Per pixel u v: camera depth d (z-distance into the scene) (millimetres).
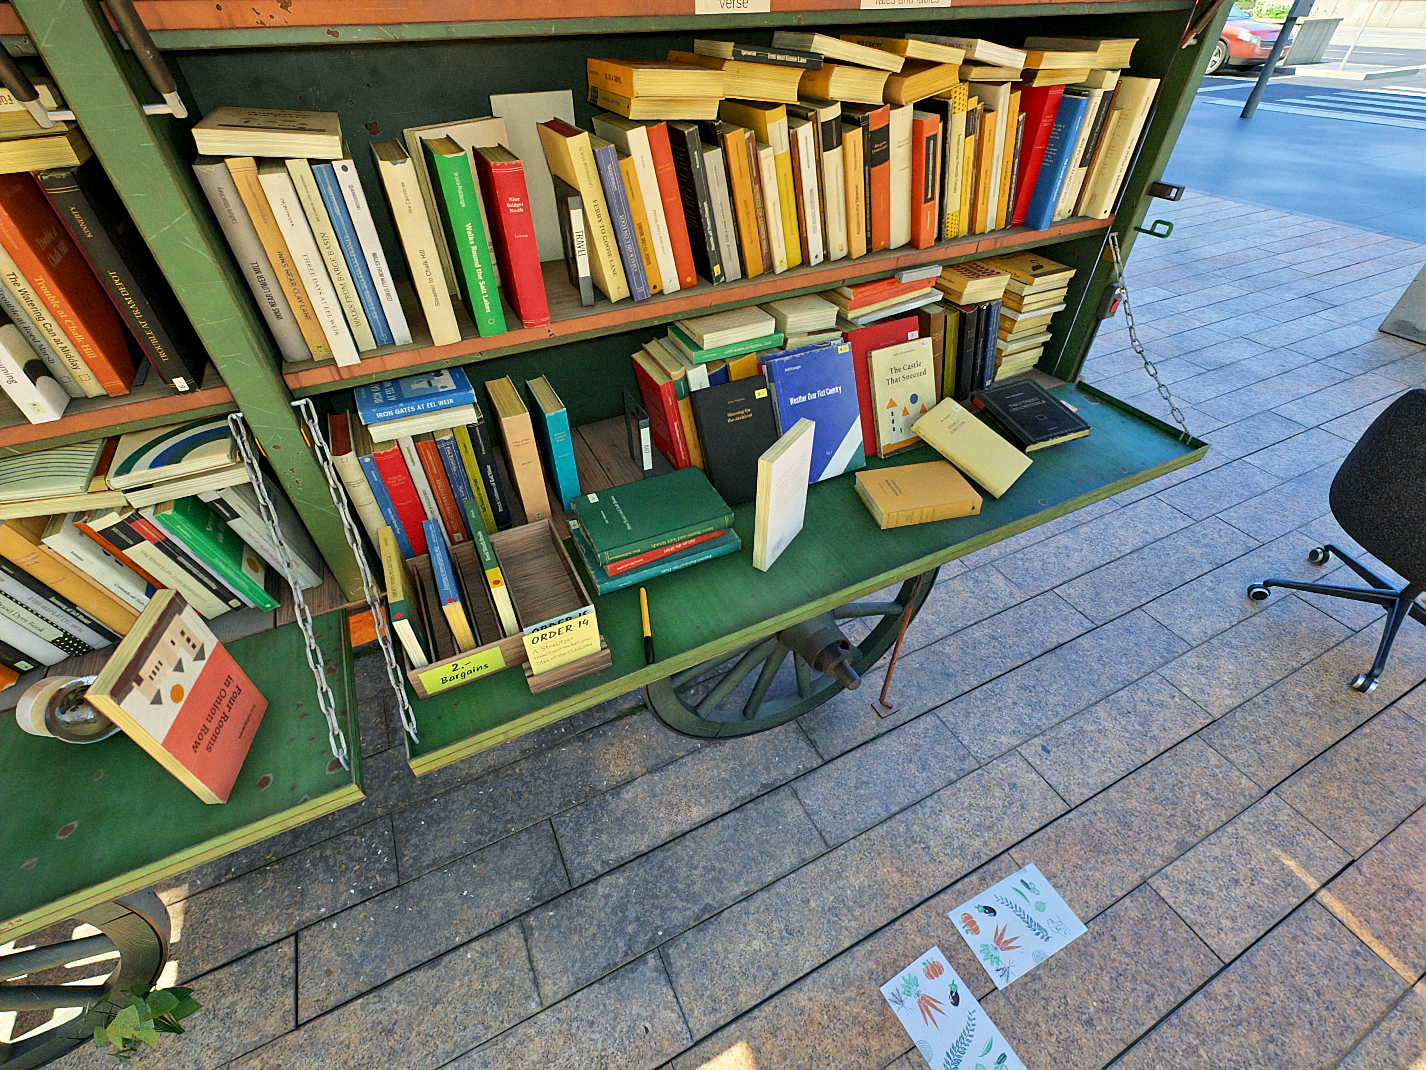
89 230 610
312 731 782
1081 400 1377
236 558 890
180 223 615
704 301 957
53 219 687
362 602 964
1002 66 977
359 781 732
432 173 768
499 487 1027
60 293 651
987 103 1028
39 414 674
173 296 748
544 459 1144
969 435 1173
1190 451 1225
